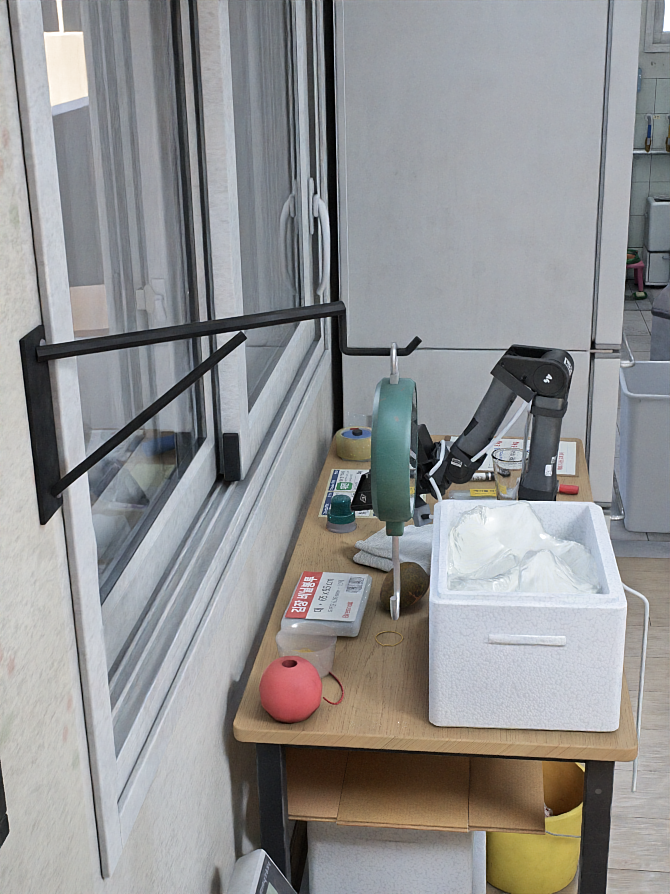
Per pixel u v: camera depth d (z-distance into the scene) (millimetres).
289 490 2501
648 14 7161
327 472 2817
